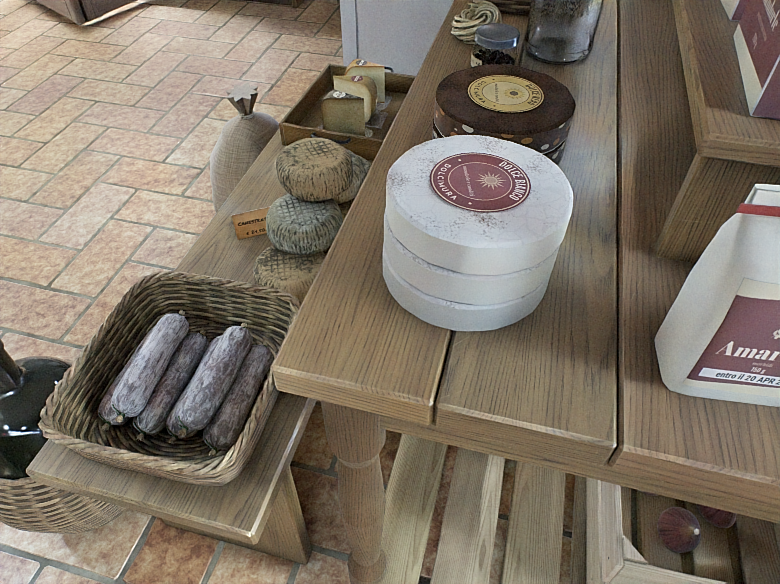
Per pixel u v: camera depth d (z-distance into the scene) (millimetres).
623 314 493
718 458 403
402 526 939
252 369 825
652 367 456
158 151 2047
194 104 2270
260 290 875
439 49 840
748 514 498
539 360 460
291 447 800
